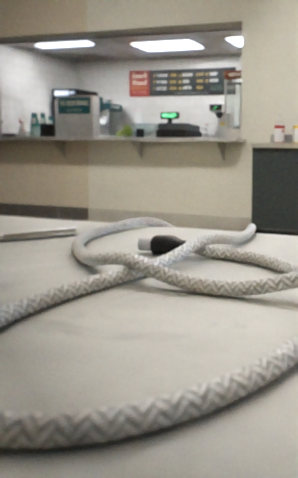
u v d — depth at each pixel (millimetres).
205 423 123
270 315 206
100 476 102
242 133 4919
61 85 9316
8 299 221
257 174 4287
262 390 141
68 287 220
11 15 5688
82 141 5488
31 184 5728
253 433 119
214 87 8812
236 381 132
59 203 5625
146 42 7813
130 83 9317
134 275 255
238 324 194
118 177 5374
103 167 5424
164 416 117
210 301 224
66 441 109
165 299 226
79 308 211
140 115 9307
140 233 405
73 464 106
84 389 139
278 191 4238
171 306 216
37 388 140
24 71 8447
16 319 192
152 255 320
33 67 8638
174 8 5069
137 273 257
